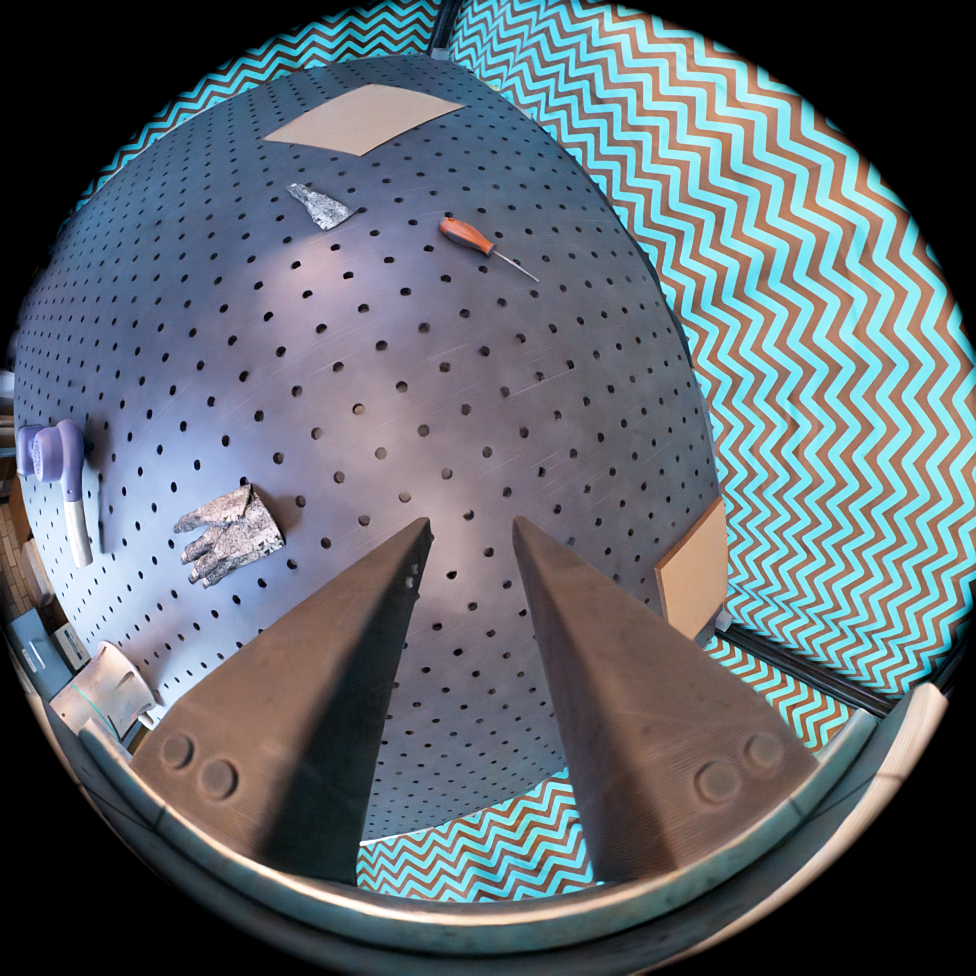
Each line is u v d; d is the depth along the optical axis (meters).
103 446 0.130
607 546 0.371
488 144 0.227
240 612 0.230
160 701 0.169
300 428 0.237
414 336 0.259
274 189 0.156
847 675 0.182
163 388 0.167
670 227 0.263
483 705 0.347
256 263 0.182
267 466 0.230
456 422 0.285
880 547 0.143
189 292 0.154
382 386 0.257
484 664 0.336
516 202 0.263
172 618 0.192
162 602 0.186
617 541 0.376
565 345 0.312
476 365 0.283
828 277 0.105
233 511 0.199
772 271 0.174
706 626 0.535
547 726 0.400
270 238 0.179
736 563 0.480
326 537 0.258
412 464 0.277
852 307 0.094
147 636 0.171
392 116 0.163
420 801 0.347
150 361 0.150
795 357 0.213
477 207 0.250
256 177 0.135
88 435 0.112
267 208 0.163
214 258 0.160
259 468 0.227
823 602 0.262
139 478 0.166
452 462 0.290
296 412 0.233
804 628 0.316
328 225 0.198
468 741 0.351
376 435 0.262
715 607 0.507
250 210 0.154
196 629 0.207
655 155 0.172
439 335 0.267
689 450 0.410
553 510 0.348
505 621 0.335
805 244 0.102
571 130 0.216
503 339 0.288
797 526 0.312
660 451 0.384
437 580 0.301
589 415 0.334
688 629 0.473
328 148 0.157
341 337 0.236
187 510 0.198
